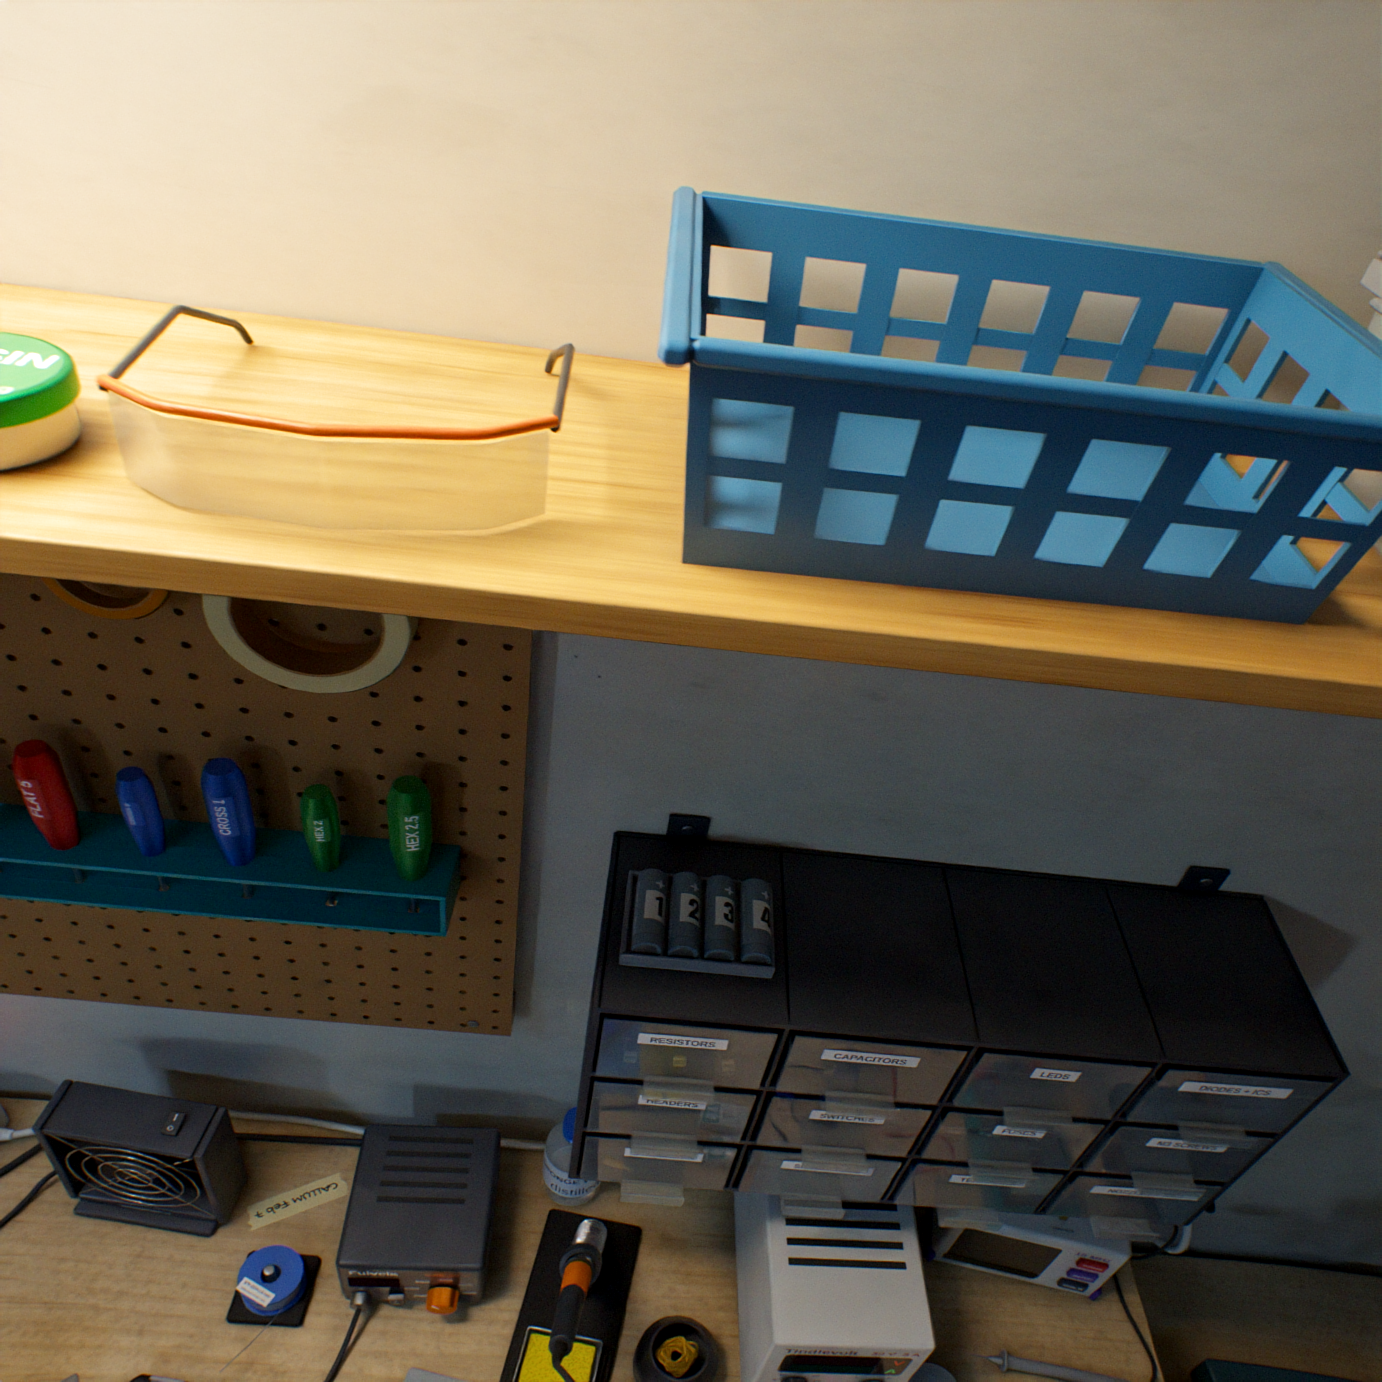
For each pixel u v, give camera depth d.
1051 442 0.354
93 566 0.365
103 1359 0.886
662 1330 0.940
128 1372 0.881
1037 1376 0.954
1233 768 0.721
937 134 0.469
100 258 0.514
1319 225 0.489
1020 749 0.715
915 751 0.719
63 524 0.367
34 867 0.751
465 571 0.373
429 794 0.685
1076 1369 0.952
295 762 0.705
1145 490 0.368
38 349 0.401
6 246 0.512
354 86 0.462
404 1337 0.919
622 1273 0.973
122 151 0.482
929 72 0.453
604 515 0.415
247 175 0.487
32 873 0.747
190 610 0.623
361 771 0.710
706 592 0.381
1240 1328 1.161
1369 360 0.397
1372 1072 0.972
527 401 0.485
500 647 0.635
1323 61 0.449
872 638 0.377
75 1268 0.933
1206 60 0.448
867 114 0.464
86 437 0.414
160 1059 1.015
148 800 0.685
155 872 0.710
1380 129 0.464
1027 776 0.732
